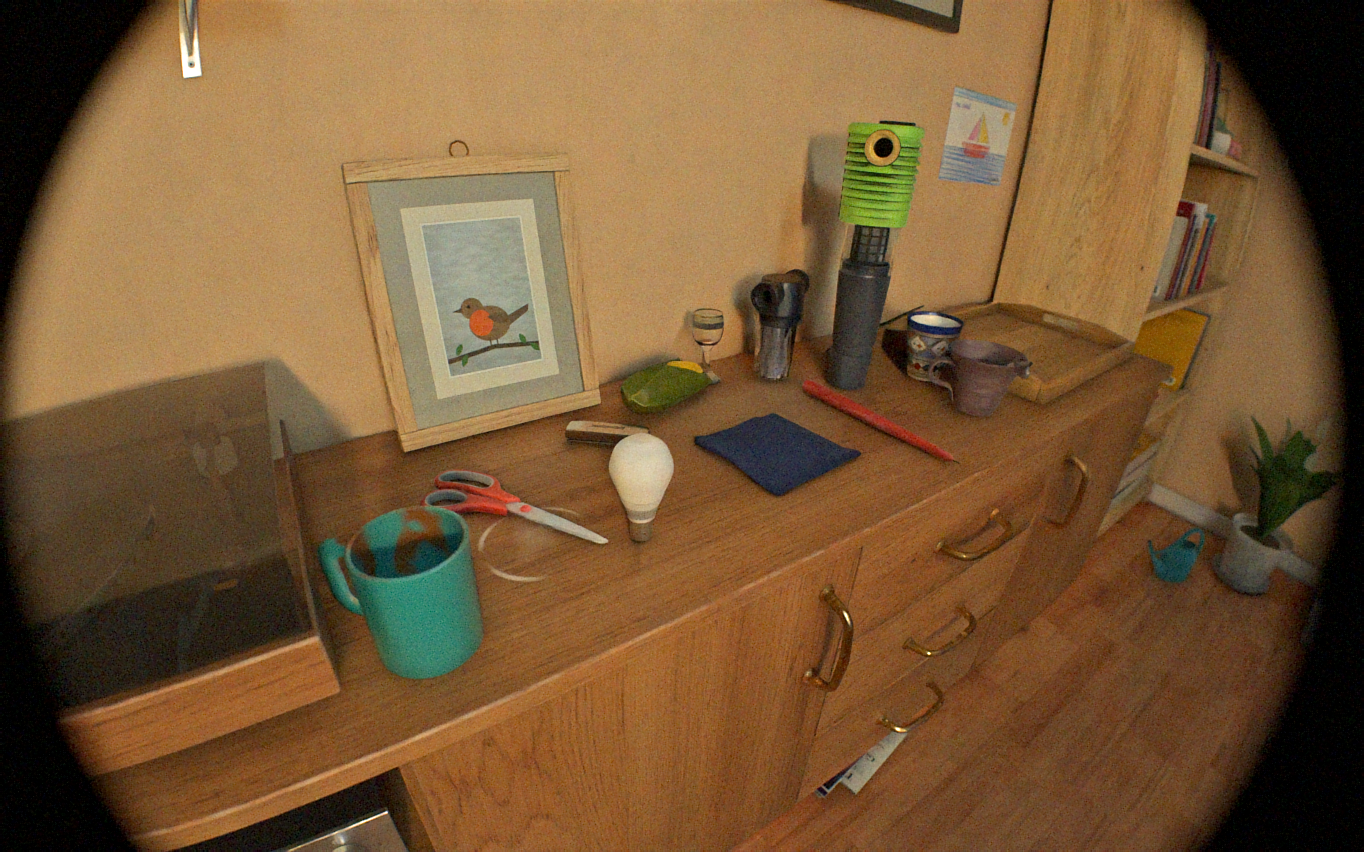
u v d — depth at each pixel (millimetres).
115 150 466
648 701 509
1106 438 970
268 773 329
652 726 530
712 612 484
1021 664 1326
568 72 679
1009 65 1114
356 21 540
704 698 559
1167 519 1849
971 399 795
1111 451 1024
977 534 783
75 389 524
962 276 1316
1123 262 1127
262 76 516
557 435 726
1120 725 1160
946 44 994
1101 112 1080
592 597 482
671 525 570
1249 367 1597
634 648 446
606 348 872
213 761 330
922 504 619
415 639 381
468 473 624
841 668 604
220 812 302
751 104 834
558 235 725
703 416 784
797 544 550
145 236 514
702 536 557
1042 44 1147
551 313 741
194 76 479
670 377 767
